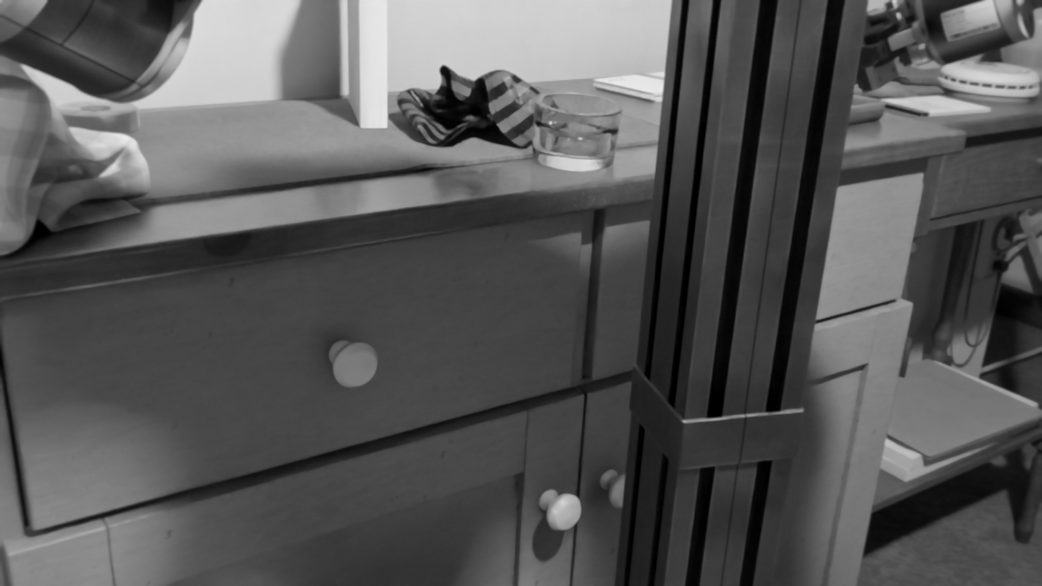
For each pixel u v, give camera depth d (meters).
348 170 0.787
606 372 0.907
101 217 0.657
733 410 0.475
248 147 0.838
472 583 0.902
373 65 0.903
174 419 0.686
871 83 0.637
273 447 0.737
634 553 0.540
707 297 0.449
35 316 0.612
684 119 0.451
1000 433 1.659
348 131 0.902
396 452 0.795
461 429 0.825
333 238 0.688
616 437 0.934
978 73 1.385
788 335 0.476
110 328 0.641
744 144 0.437
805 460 1.136
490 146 0.882
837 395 1.130
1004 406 1.691
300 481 0.753
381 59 0.904
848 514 1.212
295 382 0.729
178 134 0.860
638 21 1.316
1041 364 2.557
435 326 0.783
